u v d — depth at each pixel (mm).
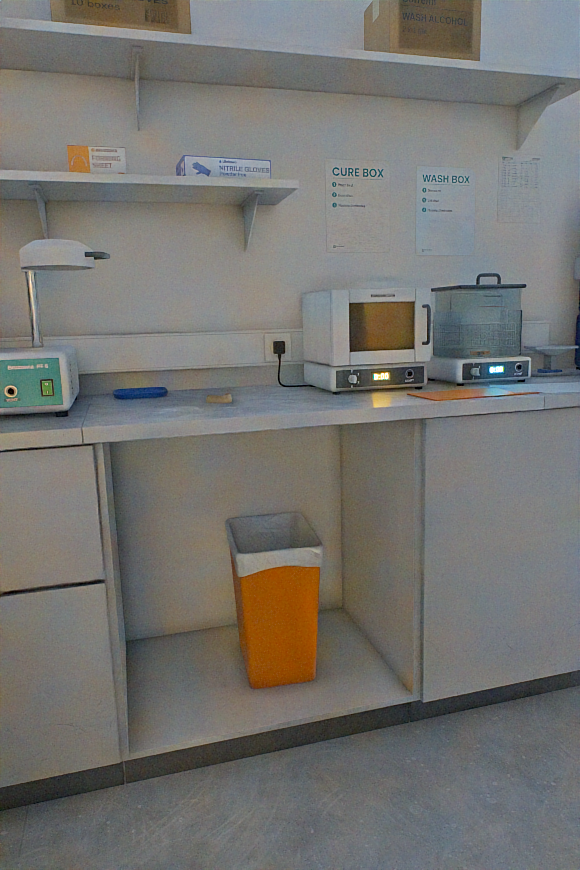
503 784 1488
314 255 1971
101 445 1326
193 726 1551
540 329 2191
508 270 2166
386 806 1431
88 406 1599
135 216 1808
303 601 1666
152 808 1445
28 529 1294
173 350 1858
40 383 1382
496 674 1691
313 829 1373
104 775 1504
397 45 1711
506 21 2016
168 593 1989
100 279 1811
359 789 1485
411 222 2041
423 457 1531
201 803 1455
